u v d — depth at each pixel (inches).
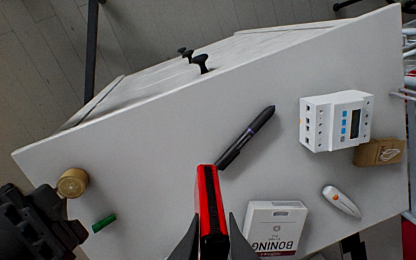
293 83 14.69
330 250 28.90
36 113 41.02
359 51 14.87
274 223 16.68
